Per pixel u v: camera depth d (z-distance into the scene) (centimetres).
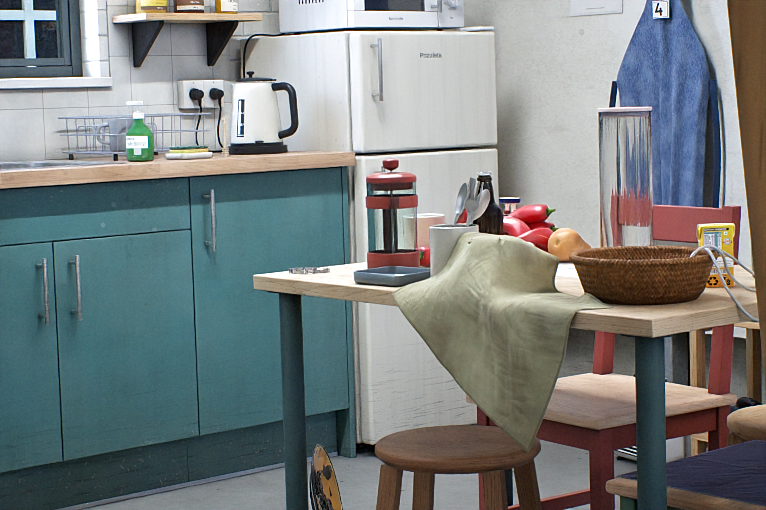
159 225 449.4
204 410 462.1
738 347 505.1
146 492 458.8
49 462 432.0
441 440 304.2
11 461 425.0
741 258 485.9
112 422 443.4
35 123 487.8
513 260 276.5
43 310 428.4
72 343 434.4
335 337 490.4
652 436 250.6
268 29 540.3
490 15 557.2
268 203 472.2
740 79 17.9
